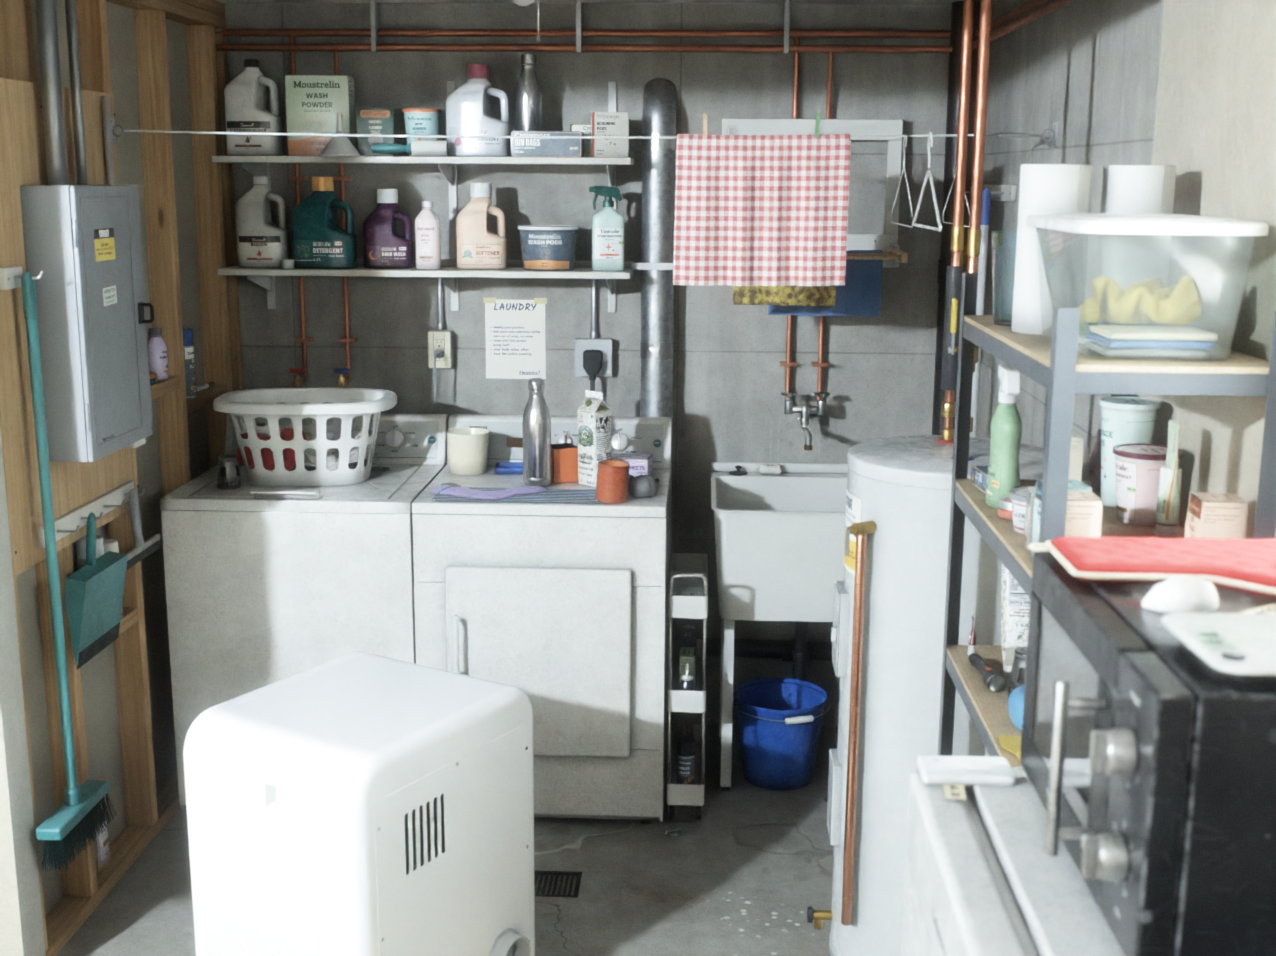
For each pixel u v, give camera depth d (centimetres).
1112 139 298.0
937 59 437.0
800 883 373.5
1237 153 228.3
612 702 394.0
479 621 391.1
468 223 433.6
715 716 482.5
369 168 451.2
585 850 391.2
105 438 327.5
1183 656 122.3
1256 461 218.7
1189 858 116.2
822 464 460.5
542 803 404.2
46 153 316.3
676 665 438.7
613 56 441.1
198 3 420.0
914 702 304.2
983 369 432.2
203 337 449.6
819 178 349.9
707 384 460.1
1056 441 205.2
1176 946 118.0
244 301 461.4
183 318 433.2
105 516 357.4
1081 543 151.0
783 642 470.8
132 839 386.9
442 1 436.4
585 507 386.1
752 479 455.7
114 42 379.0
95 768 374.4
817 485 455.0
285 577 393.8
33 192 309.7
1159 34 267.8
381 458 441.1
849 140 348.4
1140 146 278.7
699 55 439.9
